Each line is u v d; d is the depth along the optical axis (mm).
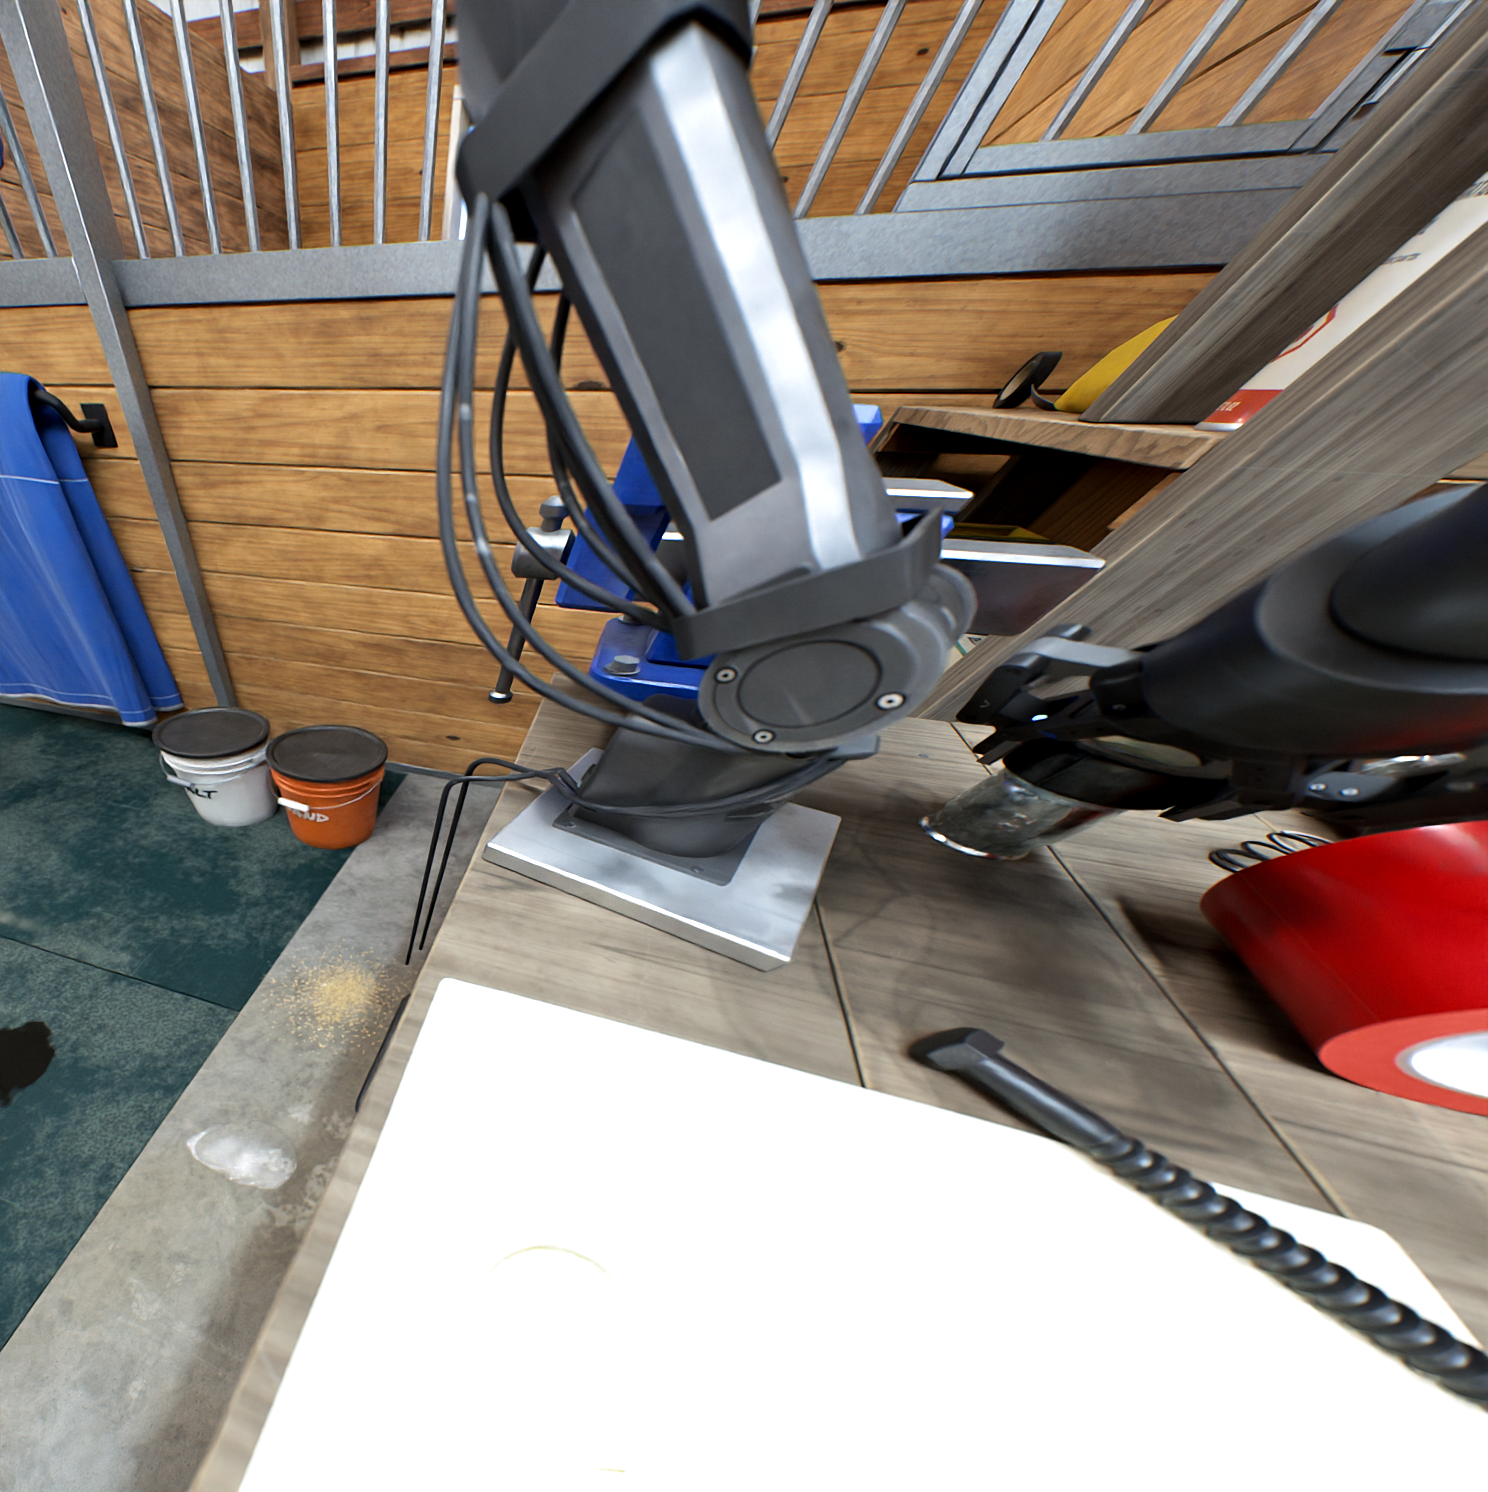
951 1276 153
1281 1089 195
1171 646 161
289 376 946
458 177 137
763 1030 213
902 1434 130
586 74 115
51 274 879
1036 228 604
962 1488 123
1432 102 267
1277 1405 134
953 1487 123
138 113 1916
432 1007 219
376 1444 128
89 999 1120
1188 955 241
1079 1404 134
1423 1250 159
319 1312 147
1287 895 207
